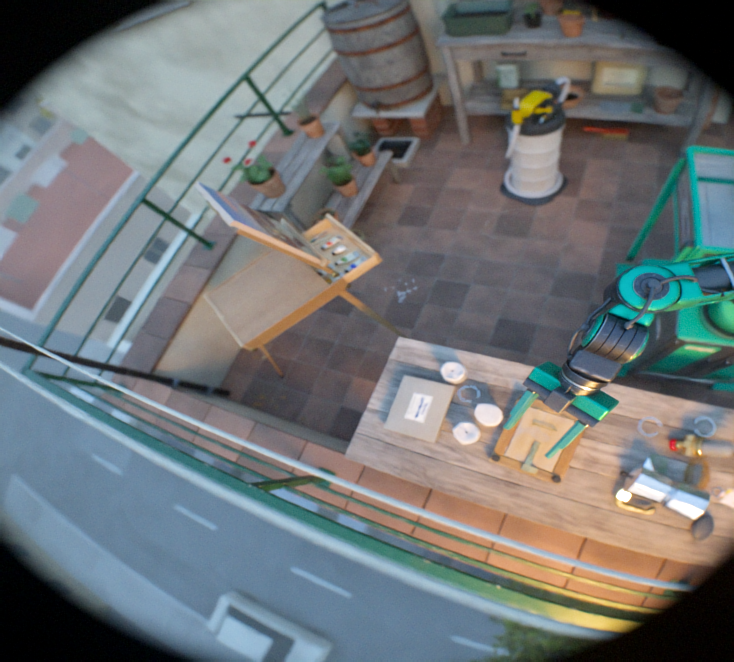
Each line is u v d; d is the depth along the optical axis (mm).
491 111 2295
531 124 1728
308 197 2580
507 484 1063
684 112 1895
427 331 2115
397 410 1206
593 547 1074
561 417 1070
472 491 1082
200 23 2533
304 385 2198
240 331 1512
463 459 1126
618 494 945
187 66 3089
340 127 2214
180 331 1995
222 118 3784
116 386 479
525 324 1974
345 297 1595
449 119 2756
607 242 2020
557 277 2025
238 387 2322
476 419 1162
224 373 2382
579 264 2018
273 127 3730
